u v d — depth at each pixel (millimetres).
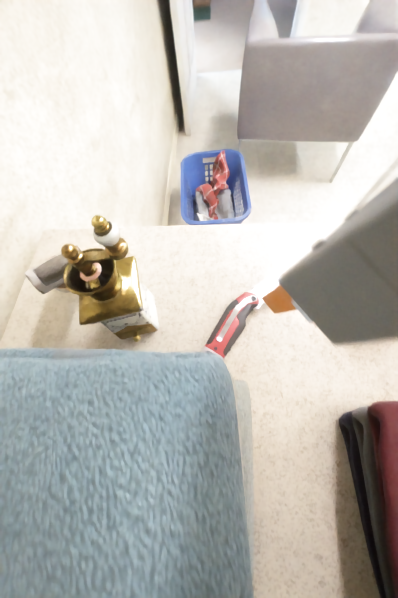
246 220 1520
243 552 118
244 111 1262
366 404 261
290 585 210
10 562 107
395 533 178
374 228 59
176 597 100
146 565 101
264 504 234
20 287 409
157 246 379
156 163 1308
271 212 1528
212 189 1438
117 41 797
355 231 64
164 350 308
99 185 680
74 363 147
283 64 1060
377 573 199
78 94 576
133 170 953
